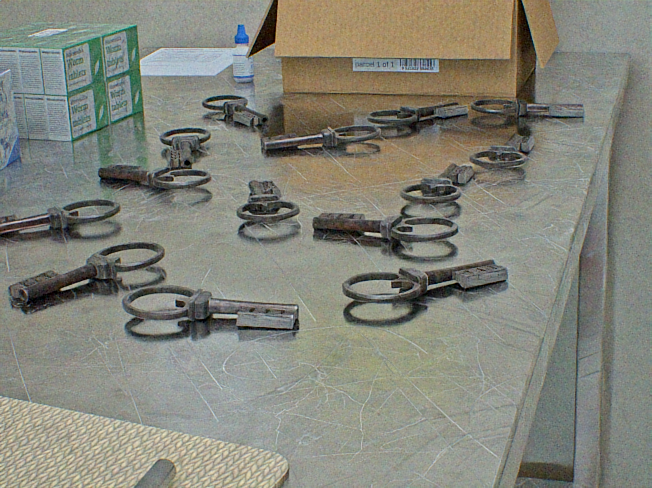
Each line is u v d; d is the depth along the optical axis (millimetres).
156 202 1193
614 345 1991
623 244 1936
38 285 959
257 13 1976
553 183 1206
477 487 671
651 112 1862
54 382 817
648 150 1880
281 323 886
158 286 941
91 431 740
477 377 801
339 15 1579
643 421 2018
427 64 1584
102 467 698
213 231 1103
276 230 1099
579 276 1889
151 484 649
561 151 1316
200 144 1400
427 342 856
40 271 1020
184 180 1262
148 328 897
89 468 697
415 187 1178
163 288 941
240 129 1460
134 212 1165
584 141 1352
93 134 1462
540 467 2092
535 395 831
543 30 1615
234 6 1982
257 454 706
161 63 1868
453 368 815
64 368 837
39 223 1121
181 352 855
